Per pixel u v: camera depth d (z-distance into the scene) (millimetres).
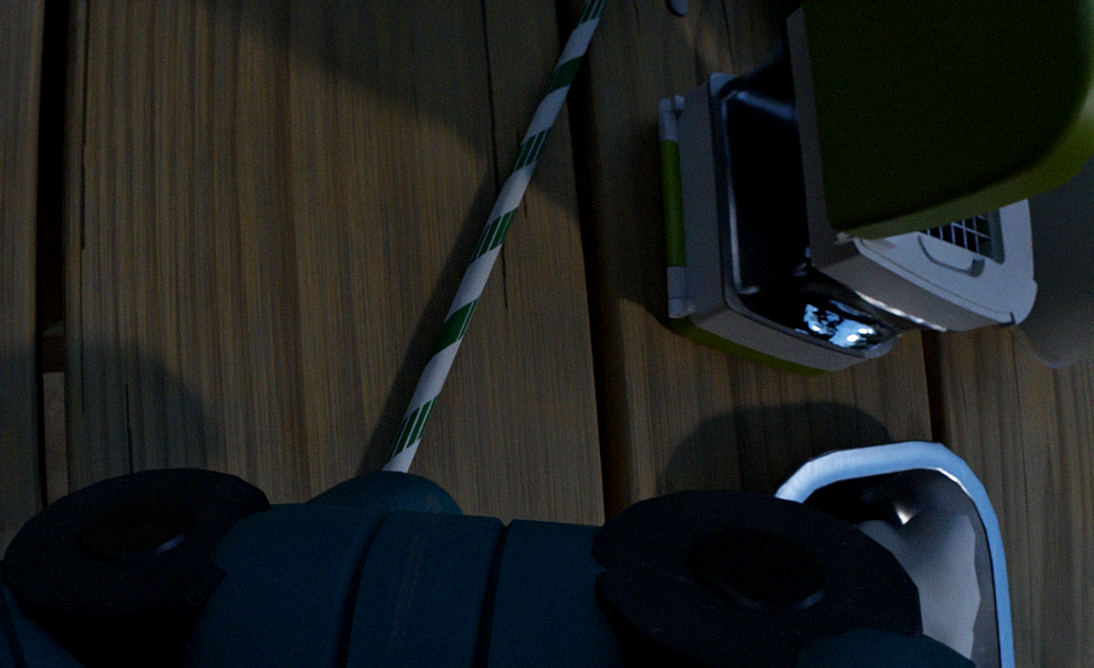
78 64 198
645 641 65
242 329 215
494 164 236
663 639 64
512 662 69
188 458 212
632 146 251
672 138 241
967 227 203
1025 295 204
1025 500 315
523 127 239
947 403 299
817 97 171
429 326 231
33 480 201
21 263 197
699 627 65
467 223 234
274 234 217
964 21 129
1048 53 113
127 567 75
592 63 247
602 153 249
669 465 257
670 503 80
